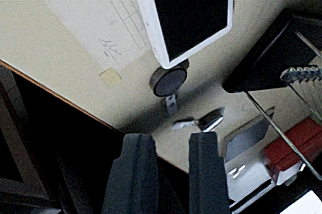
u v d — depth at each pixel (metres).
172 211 0.762
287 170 0.989
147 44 0.342
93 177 0.544
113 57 0.329
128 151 0.140
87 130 0.626
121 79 0.363
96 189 0.533
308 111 0.956
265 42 0.456
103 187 0.551
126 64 0.348
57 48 0.283
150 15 0.282
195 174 0.130
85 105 0.365
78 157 0.551
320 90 0.851
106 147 0.663
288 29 0.439
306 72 0.502
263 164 1.181
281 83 0.584
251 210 2.160
